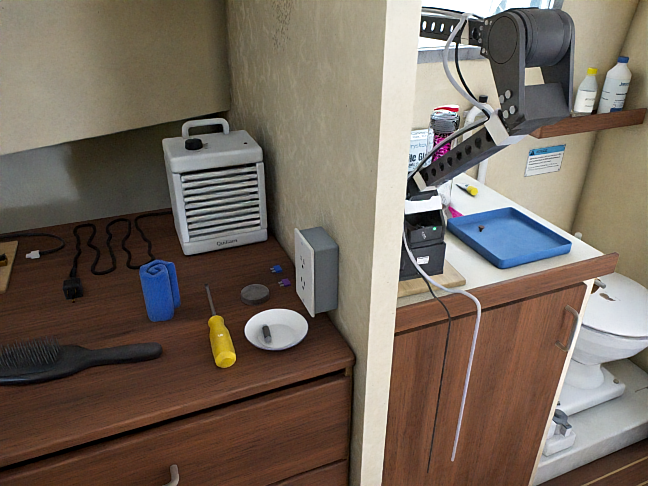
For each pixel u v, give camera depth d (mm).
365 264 673
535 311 1075
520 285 988
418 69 1432
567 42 617
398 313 894
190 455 726
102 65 1037
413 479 1186
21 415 658
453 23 750
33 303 870
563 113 638
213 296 890
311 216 845
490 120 695
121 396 687
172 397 686
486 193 1384
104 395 688
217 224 1052
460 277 994
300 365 740
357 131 622
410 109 571
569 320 1138
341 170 691
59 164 1288
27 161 1240
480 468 1282
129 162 1399
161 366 737
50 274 949
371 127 586
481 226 1176
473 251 1110
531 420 1271
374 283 667
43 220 1315
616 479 1548
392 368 982
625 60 1594
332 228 764
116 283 924
